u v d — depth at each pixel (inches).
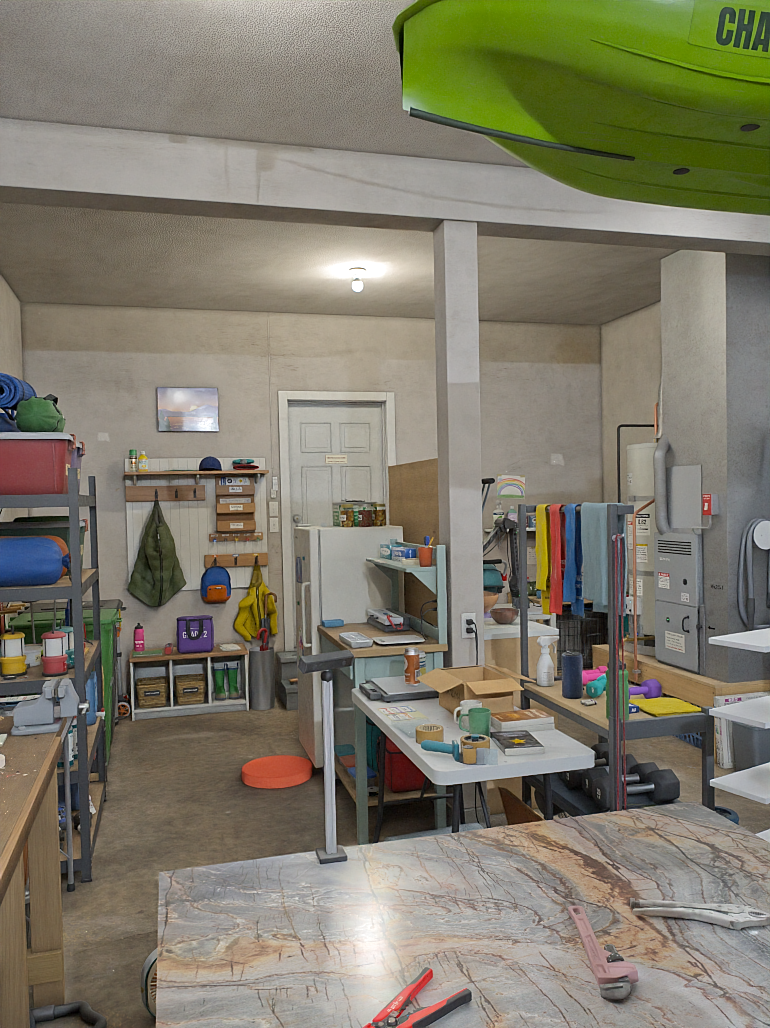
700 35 50.84
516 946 55.54
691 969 52.40
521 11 51.43
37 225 173.84
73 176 128.70
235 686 248.41
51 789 99.85
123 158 130.61
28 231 177.48
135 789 178.30
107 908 125.78
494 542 280.11
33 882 99.59
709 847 70.39
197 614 254.27
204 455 253.50
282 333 258.88
